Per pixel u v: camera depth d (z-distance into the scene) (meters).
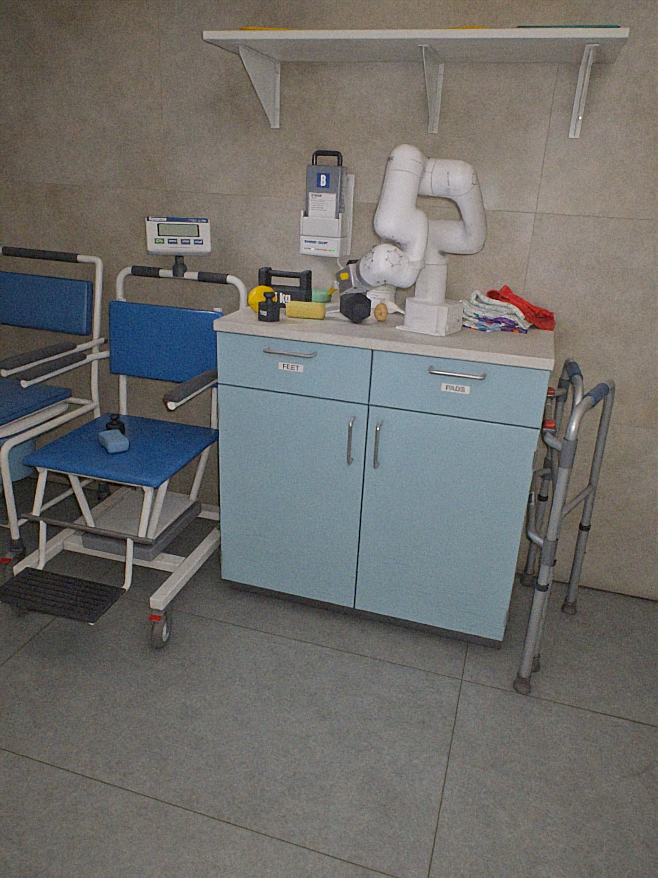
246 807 1.416
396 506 1.791
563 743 1.619
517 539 1.721
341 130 1.974
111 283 2.384
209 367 2.072
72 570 2.206
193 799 1.428
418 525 1.792
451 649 1.925
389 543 1.838
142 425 2.113
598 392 1.600
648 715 1.719
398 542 1.829
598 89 1.750
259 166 2.082
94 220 2.316
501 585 1.781
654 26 1.669
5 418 2.005
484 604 1.817
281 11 1.909
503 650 1.931
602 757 1.585
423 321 1.710
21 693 1.688
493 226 1.943
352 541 1.871
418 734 1.624
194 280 2.284
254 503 1.924
